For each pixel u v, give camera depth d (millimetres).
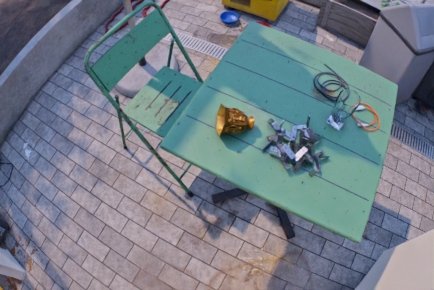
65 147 1781
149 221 1574
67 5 1944
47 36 1824
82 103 1942
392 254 1212
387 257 1245
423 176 1683
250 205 1620
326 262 1464
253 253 1498
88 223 1557
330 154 946
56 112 1911
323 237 1530
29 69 1803
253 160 936
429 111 1935
